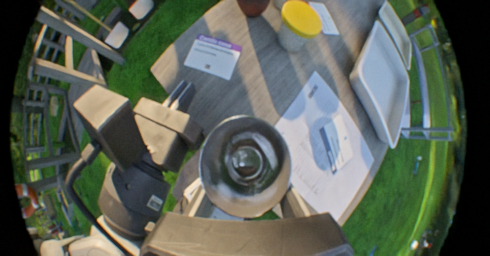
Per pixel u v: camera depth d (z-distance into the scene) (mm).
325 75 252
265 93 254
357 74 210
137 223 101
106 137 59
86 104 60
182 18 964
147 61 990
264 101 255
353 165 255
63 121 1099
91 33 966
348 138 254
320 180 256
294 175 256
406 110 817
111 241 63
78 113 56
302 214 71
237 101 255
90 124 52
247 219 374
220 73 253
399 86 233
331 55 251
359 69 197
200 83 255
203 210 94
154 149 138
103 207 85
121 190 99
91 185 1019
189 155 1021
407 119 819
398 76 235
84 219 1025
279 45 252
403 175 997
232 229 54
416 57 437
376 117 219
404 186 981
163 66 254
